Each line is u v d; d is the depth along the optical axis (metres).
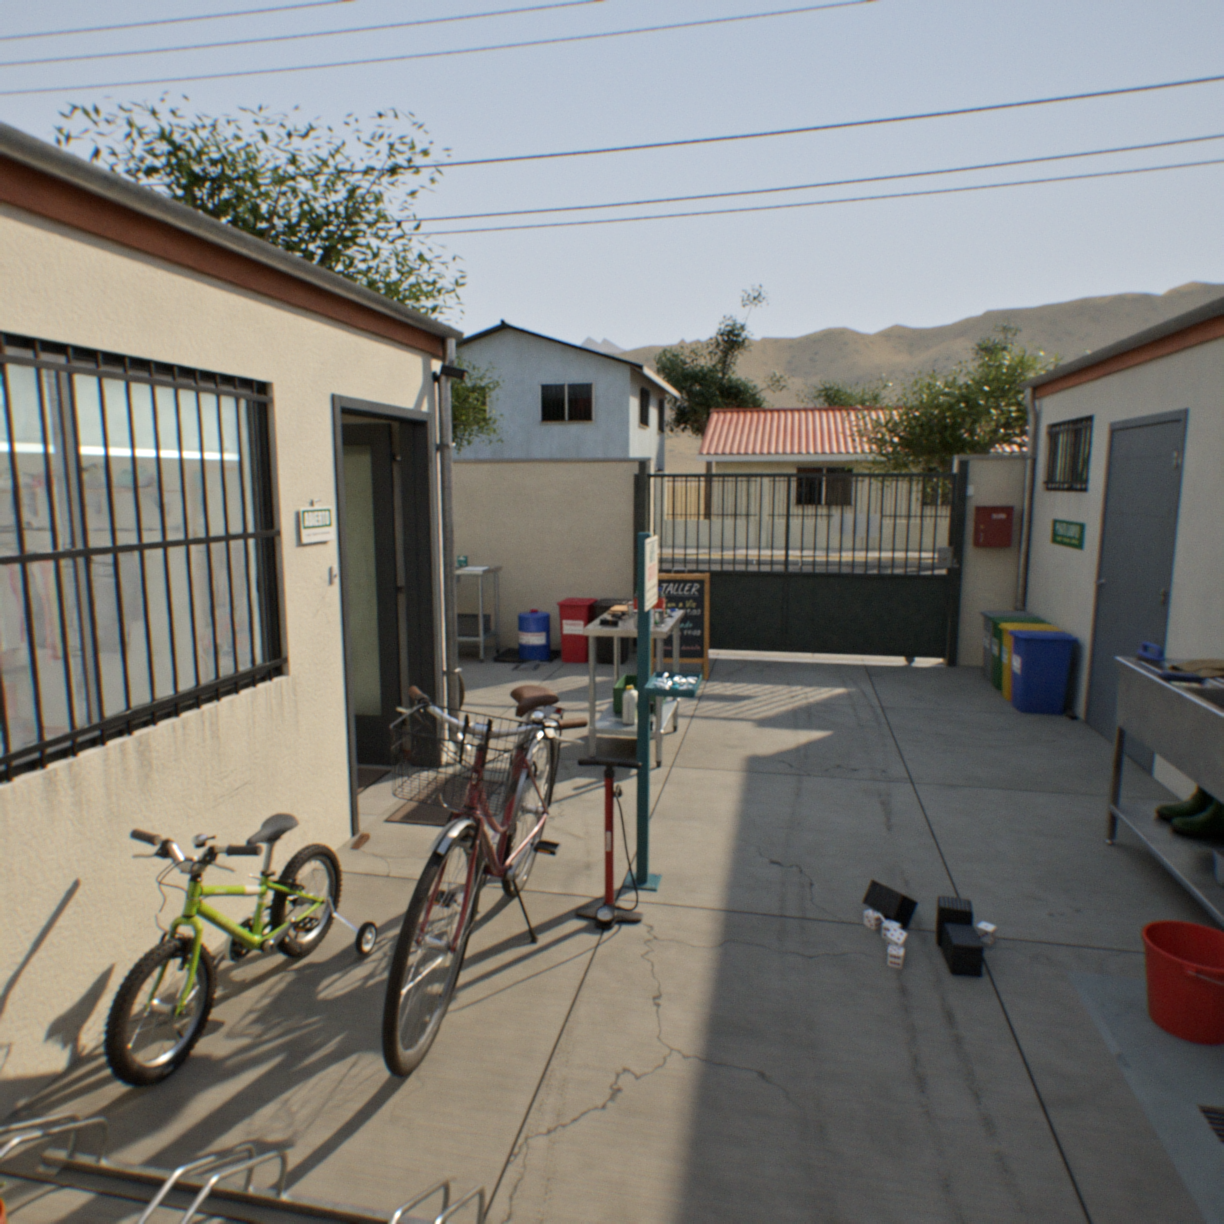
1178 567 4.792
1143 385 5.349
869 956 3.137
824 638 8.258
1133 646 5.378
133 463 2.748
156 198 2.608
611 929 3.329
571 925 3.359
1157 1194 2.090
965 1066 2.547
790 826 4.320
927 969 3.053
